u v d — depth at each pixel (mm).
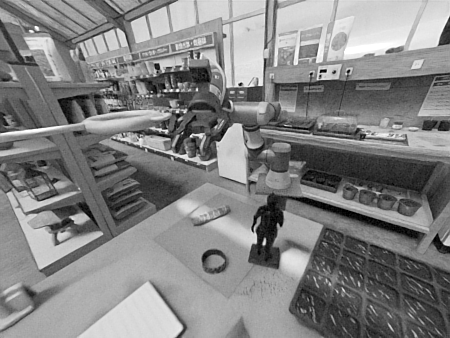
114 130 428
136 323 379
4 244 1718
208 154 2857
